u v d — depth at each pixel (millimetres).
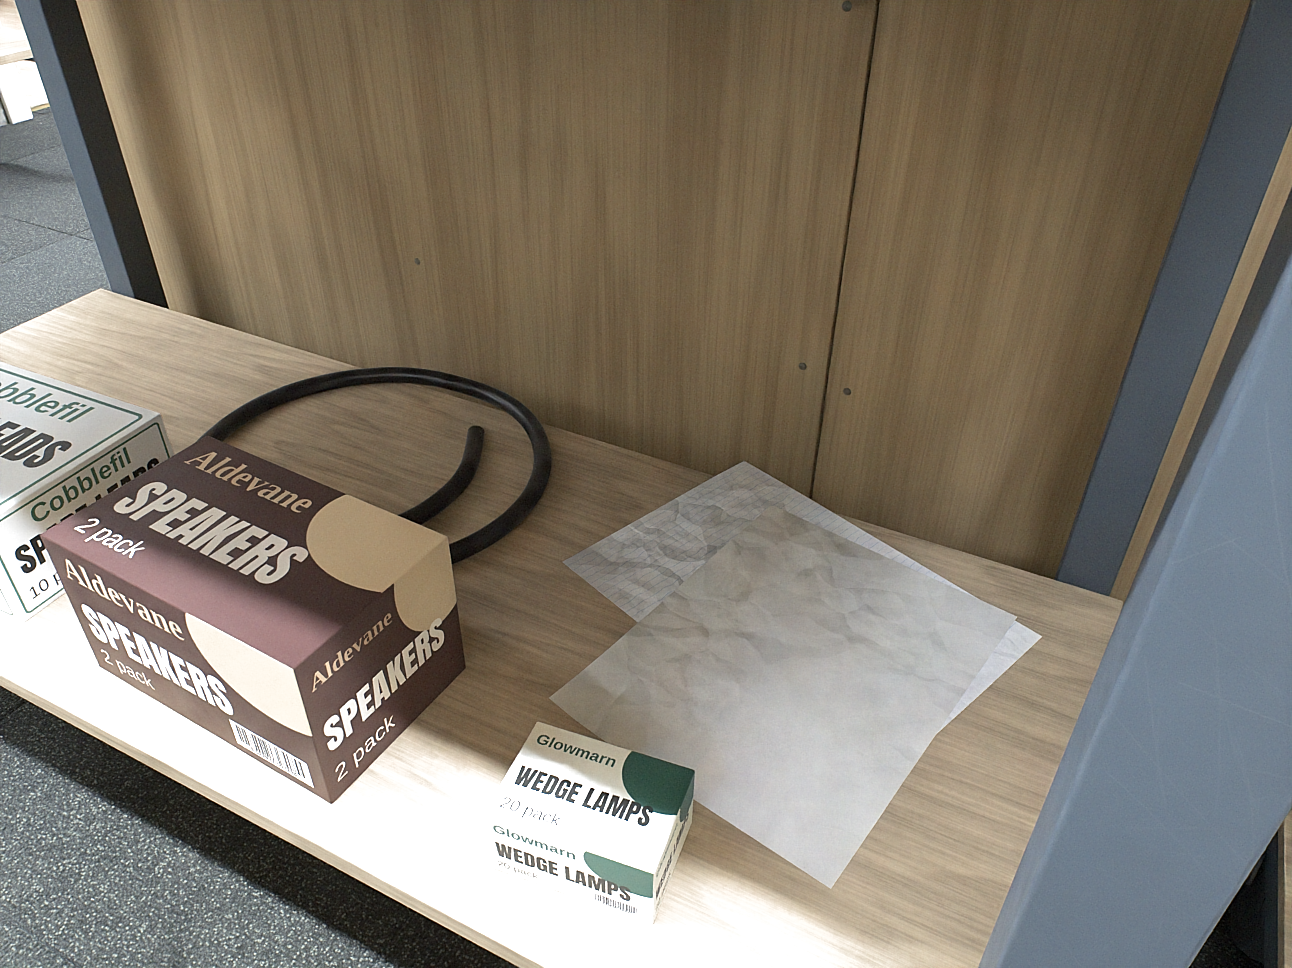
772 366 894
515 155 902
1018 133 698
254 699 584
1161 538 212
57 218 2071
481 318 1027
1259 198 585
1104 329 741
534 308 987
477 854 582
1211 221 603
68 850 900
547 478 862
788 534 818
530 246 948
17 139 2469
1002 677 697
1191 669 202
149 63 1054
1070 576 778
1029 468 830
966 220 746
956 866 579
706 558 794
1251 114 565
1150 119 656
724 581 771
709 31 760
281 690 558
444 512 838
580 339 981
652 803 552
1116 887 243
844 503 937
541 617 739
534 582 770
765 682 689
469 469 863
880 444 885
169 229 1184
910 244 776
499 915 552
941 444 856
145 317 1112
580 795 556
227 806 621
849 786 621
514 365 1041
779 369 892
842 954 536
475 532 794
